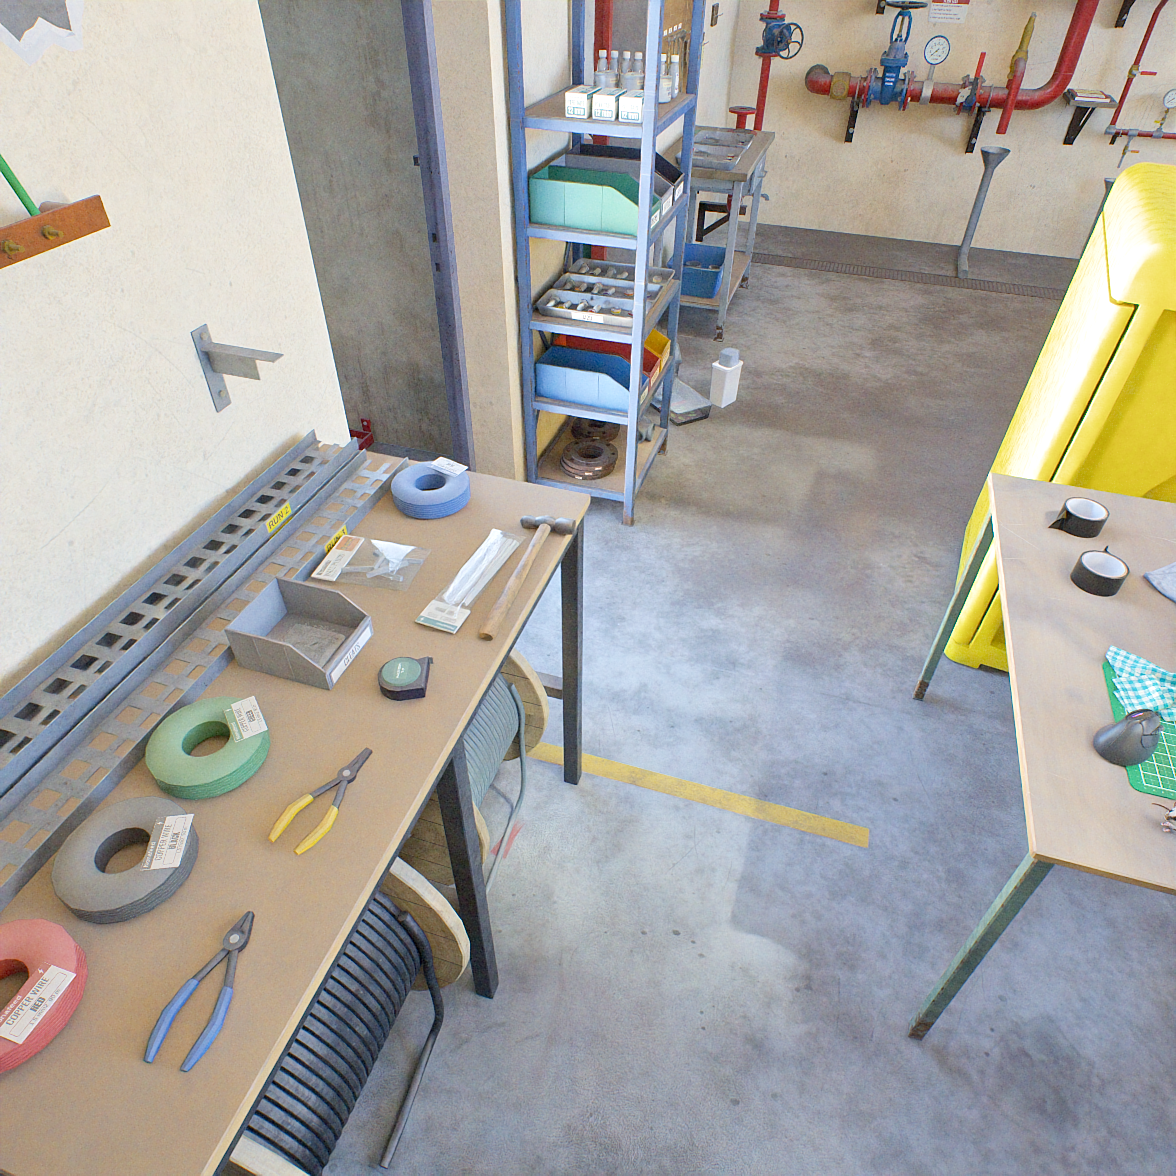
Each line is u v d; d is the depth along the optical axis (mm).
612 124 2221
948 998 1559
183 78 1212
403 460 1622
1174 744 1330
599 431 3288
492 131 2245
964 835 2081
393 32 2454
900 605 2763
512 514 1535
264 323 1499
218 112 1290
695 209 4841
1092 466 2028
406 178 2731
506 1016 1720
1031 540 1758
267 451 1586
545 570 1409
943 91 4993
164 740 1051
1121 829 1207
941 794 2176
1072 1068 1666
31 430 1095
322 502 1544
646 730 2322
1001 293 5041
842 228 5903
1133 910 1934
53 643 1202
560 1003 1743
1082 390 1918
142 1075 797
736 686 2460
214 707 1096
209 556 1373
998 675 2519
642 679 2474
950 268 5374
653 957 1823
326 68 2581
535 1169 1514
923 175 5540
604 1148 1542
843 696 2438
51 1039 811
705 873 1984
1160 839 1196
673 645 2590
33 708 1143
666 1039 1692
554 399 2882
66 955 840
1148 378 1858
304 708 1160
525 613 1339
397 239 2883
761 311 4736
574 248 3025
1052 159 5267
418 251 2888
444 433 3378
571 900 1923
